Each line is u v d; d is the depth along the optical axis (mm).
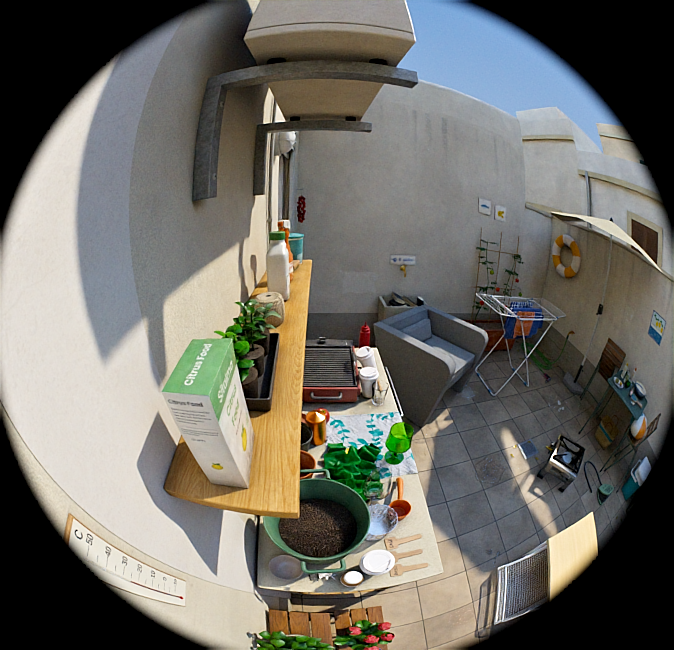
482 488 1456
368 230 2739
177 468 277
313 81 395
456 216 2688
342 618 456
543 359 2932
